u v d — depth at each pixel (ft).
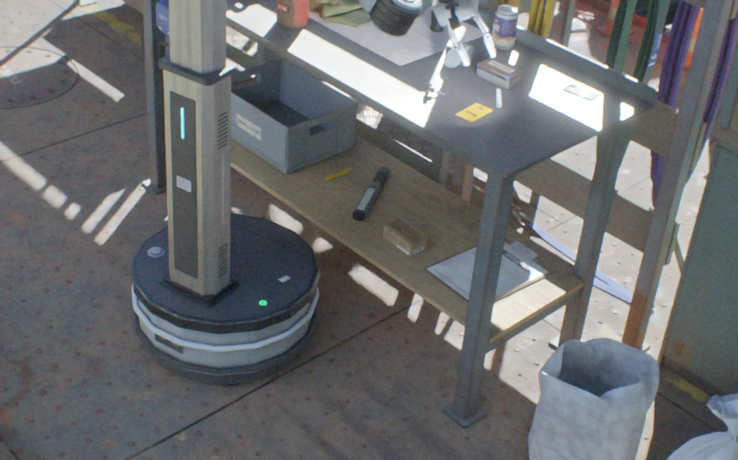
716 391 10.591
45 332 10.687
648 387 9.091
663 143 10.214
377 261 10.608
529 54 10.327
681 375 10.842
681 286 10.426
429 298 10.205
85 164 13.249
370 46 10.196
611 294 11.895
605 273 12.220
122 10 16.976
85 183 12.905
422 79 9.724
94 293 11.238
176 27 8.696
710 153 14.672
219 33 8.682
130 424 9.763
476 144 8.842
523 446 9.915
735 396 8.183
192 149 9.112
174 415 9.897
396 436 9.895
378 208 11.376
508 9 10.212
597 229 10.270
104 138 13.780
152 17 11.748
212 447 9.612
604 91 9.807
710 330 10.347
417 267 10.578
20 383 10.081
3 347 10.461
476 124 9.118
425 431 9.975
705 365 10.526
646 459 9.902
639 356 9.412
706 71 9.458
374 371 10.589
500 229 9.041
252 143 12.049
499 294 10.297
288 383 10.355
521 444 9.933
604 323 11.479
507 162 8.644
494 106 9.407
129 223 12.306
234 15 10.538
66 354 10.450
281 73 12.876
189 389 10.186
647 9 21.338
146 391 10.122
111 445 9.539
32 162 13.195
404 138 13.013
